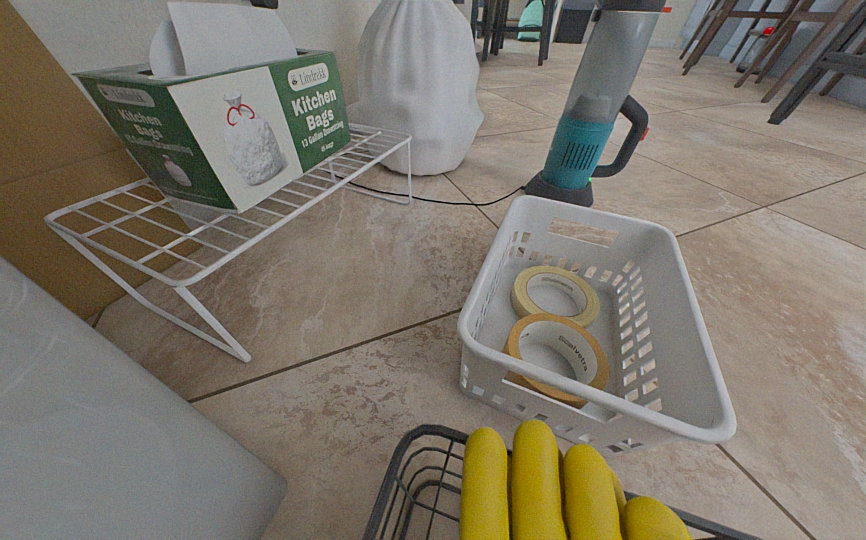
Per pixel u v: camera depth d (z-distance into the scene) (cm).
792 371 32.4
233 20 25.5
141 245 38.4
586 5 299.8
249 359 30.4
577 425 23.0
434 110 51.4
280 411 27.8
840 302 40.5
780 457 26.1
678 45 311.5
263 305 37.4
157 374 30.2
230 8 25.0
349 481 23.9
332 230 49.9
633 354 29.1
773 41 140.3
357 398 28.9
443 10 48.2
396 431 26.8
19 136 27.8
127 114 22.7
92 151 32.5
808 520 22.9
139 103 21.5
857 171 75.4
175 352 32.1
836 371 32.6
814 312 39.0
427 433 15.3
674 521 11.6
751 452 26.3
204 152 23.3
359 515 22.4
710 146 86.6
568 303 38.5
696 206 59.5
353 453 25.4
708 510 23.2
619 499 13.1
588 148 49.1
